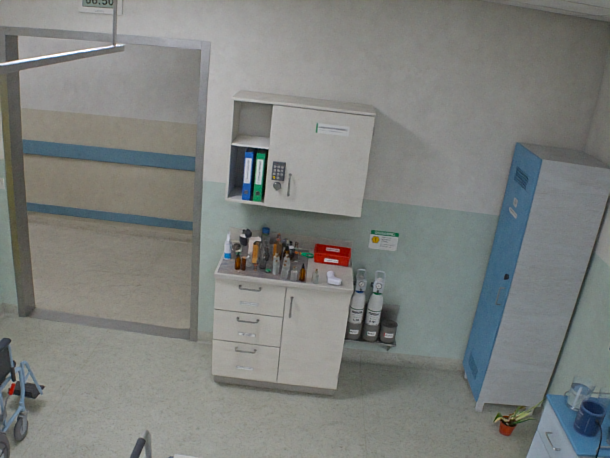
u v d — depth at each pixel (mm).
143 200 5924
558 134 3680
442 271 4073
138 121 5617
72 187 5896
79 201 5952
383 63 3560
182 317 4662
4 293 4275
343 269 3759
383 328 4081
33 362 3821
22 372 3079
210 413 3592
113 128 5650
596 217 3320
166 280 5237
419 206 3900
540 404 3836
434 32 3476
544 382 3766
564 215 3322
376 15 3453
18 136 3920
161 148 5713
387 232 3973
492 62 3529
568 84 3557
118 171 5815
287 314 3604
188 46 3550
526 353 3683
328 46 3533
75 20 3510
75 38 3546
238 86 3643
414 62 3550
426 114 3669
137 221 5996
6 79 3653
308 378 3780
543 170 3227
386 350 4330
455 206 3891
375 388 4051
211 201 3937
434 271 4075
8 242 4109
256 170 3536
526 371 3736
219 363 3761
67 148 5717
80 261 5377
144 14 3489
